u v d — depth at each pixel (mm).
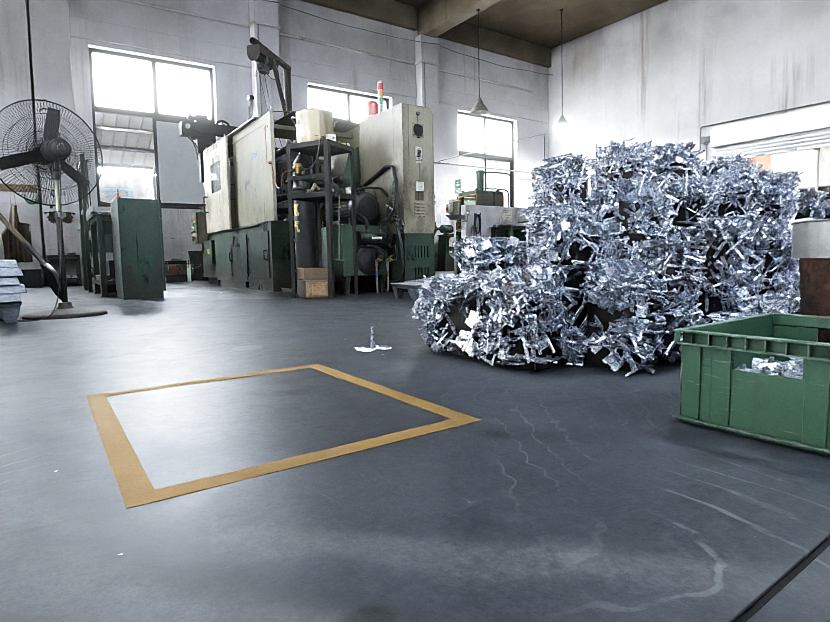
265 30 10408
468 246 1879
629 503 656
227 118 10346
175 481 752
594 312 1467
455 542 576
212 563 544
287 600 482
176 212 9926
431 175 5028
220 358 1722
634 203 1714
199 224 7696
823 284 1182
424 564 536
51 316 3115
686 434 902
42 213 8638
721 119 11589
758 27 10847
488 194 9600
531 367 1442
